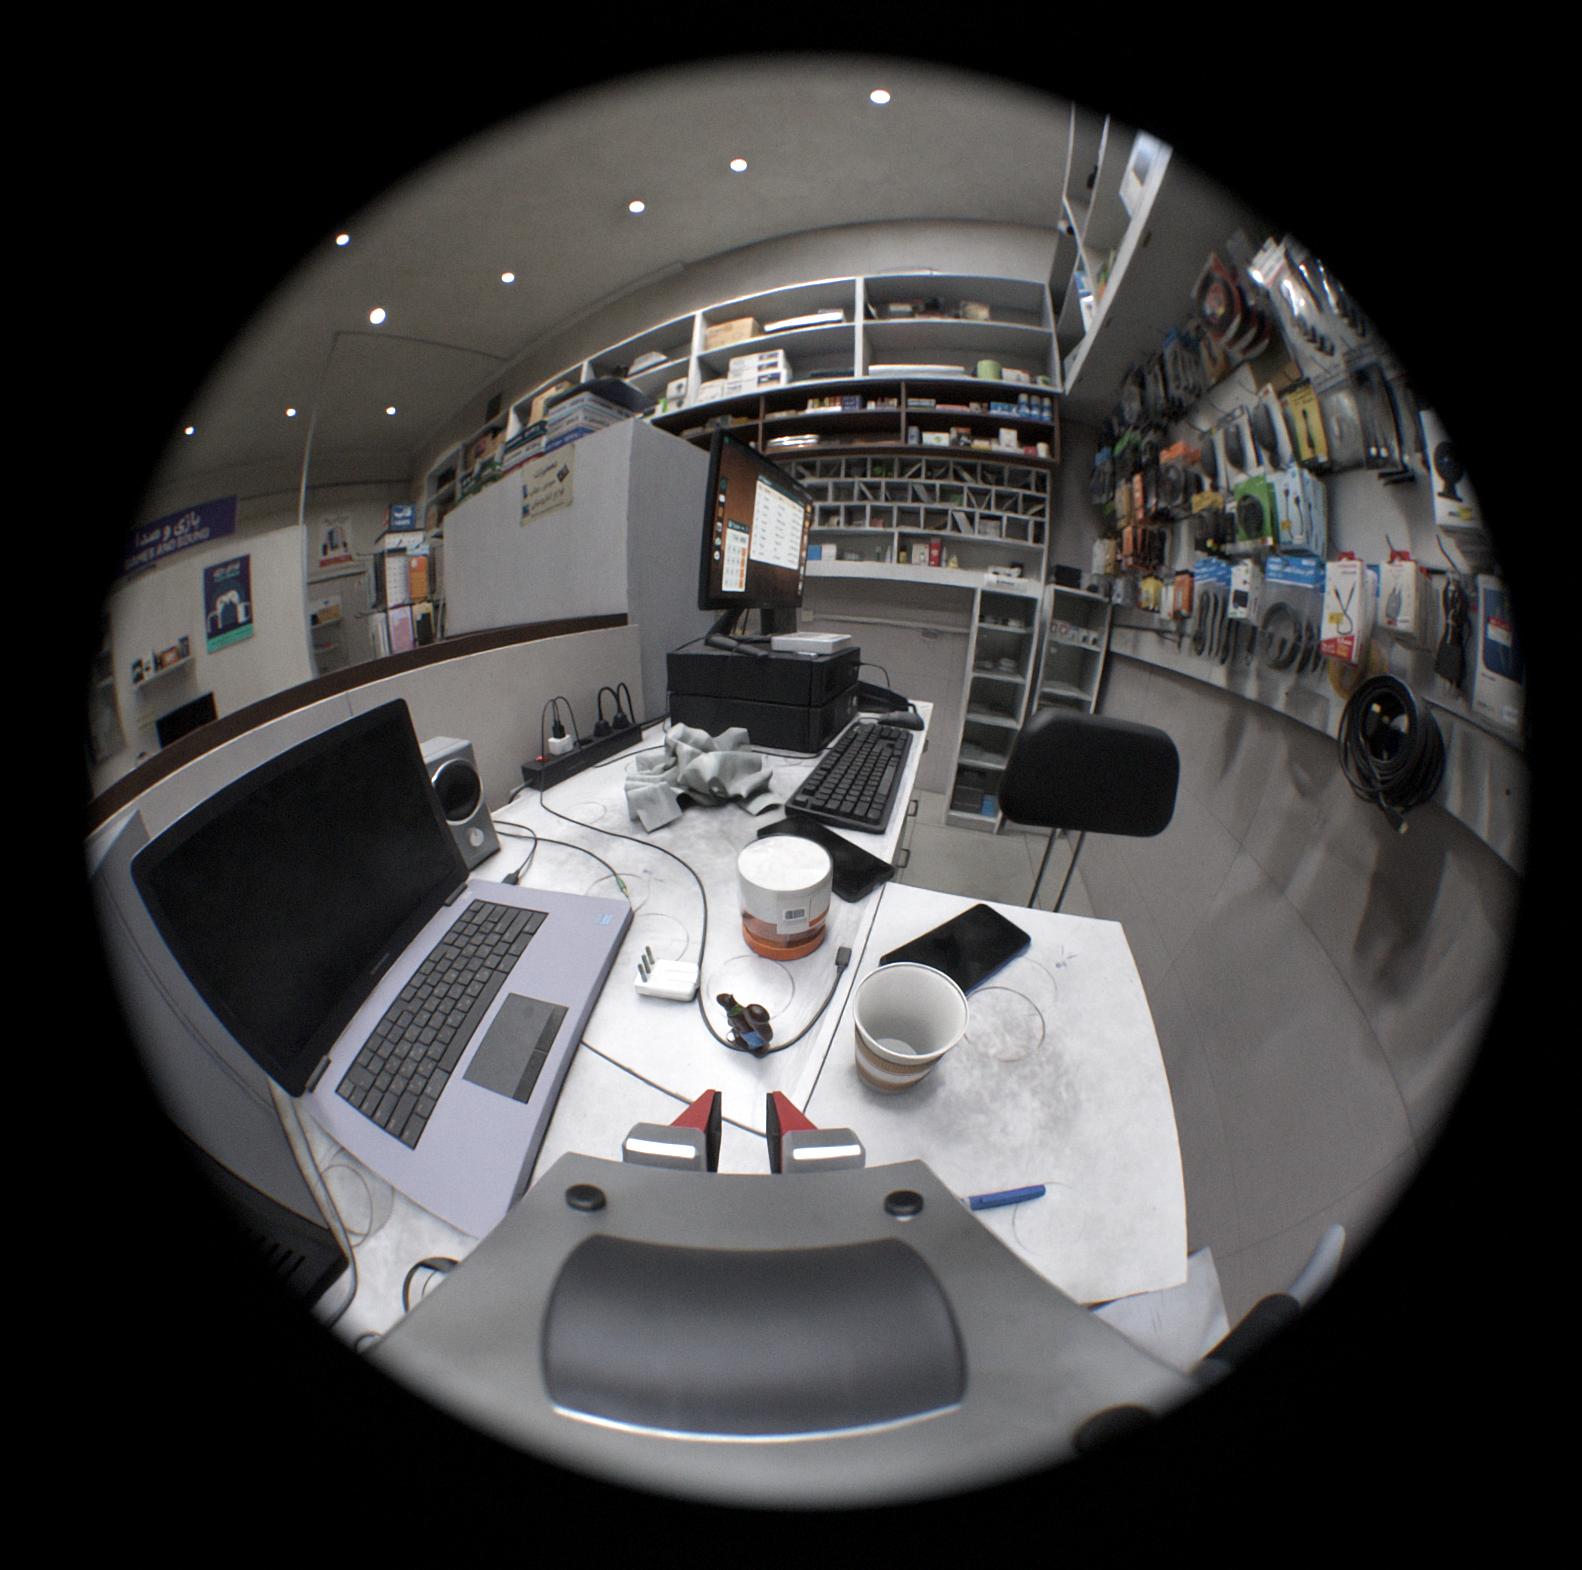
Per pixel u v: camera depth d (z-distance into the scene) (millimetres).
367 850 219
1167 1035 673
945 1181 159
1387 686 147
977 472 1509
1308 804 397
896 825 547
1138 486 895
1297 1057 248
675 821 533
